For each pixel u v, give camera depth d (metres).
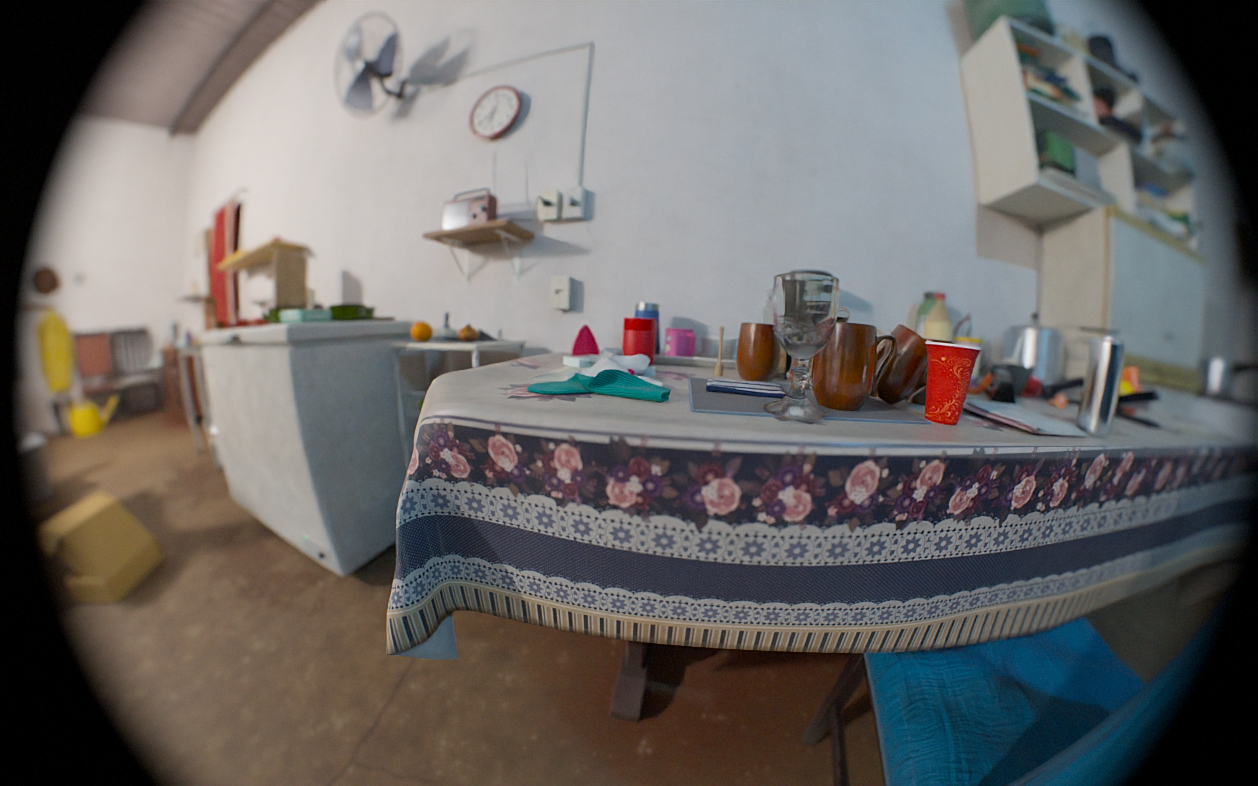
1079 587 0.221
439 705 0.536
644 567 0.326
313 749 0.320
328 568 0.869
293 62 1.256
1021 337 0.731
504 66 1.057
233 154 1.535
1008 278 0.852
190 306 2.068
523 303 1.225
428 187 1.217
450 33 1.057
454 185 1.193
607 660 0.752
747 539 0.293
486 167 1.155
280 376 0.681
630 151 1.052
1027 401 0.549
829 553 0.281
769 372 0.627
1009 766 0.121
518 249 1.187
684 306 1.121
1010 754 0.132
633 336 0.790
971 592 0.263
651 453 0.289
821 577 0.288
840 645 0.300
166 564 0.527
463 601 0.368
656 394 0.433
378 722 0.443
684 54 0.938
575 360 0.756
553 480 0.324
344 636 0.635
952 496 0.249
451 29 1.051
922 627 0.278
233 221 1.533
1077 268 0.626
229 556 0.720
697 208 1.052
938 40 0.707
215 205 1.687
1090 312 0.593
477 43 1.050
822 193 0.961
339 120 1.252
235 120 1.485
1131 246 0.447
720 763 0.466
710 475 0.286
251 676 0.394
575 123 1.063
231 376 0.779
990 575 0.253
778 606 0.306
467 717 0.525
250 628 0.515
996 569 0.250
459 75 1.095
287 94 1.308
